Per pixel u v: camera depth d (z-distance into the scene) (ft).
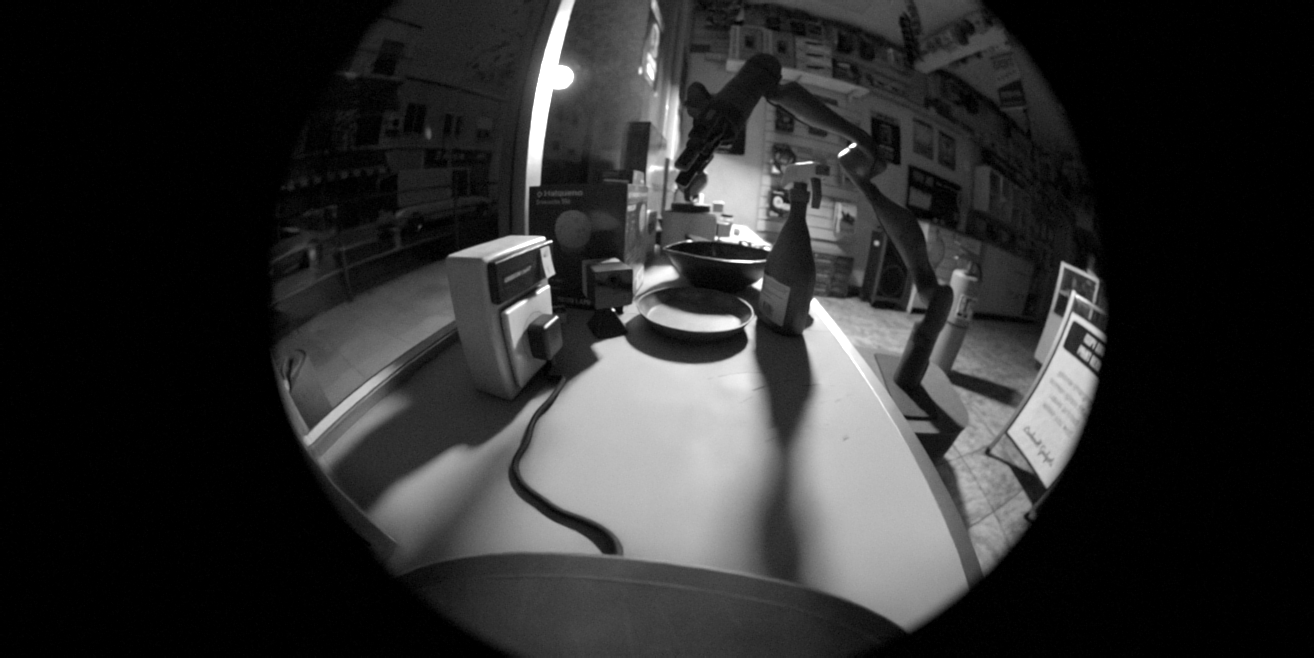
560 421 0.771
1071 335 1.001
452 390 0.765
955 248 6.195
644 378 1.046
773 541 0.436
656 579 0.263
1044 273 5.885
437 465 0.460
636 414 0.856
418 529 0.249
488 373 0.764
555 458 0.630
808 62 5.662
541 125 1.682
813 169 1.185
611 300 1.238
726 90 1.367
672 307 1.667
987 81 3.837
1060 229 5.735
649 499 0.555
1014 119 4.565
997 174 5.493
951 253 6.266
